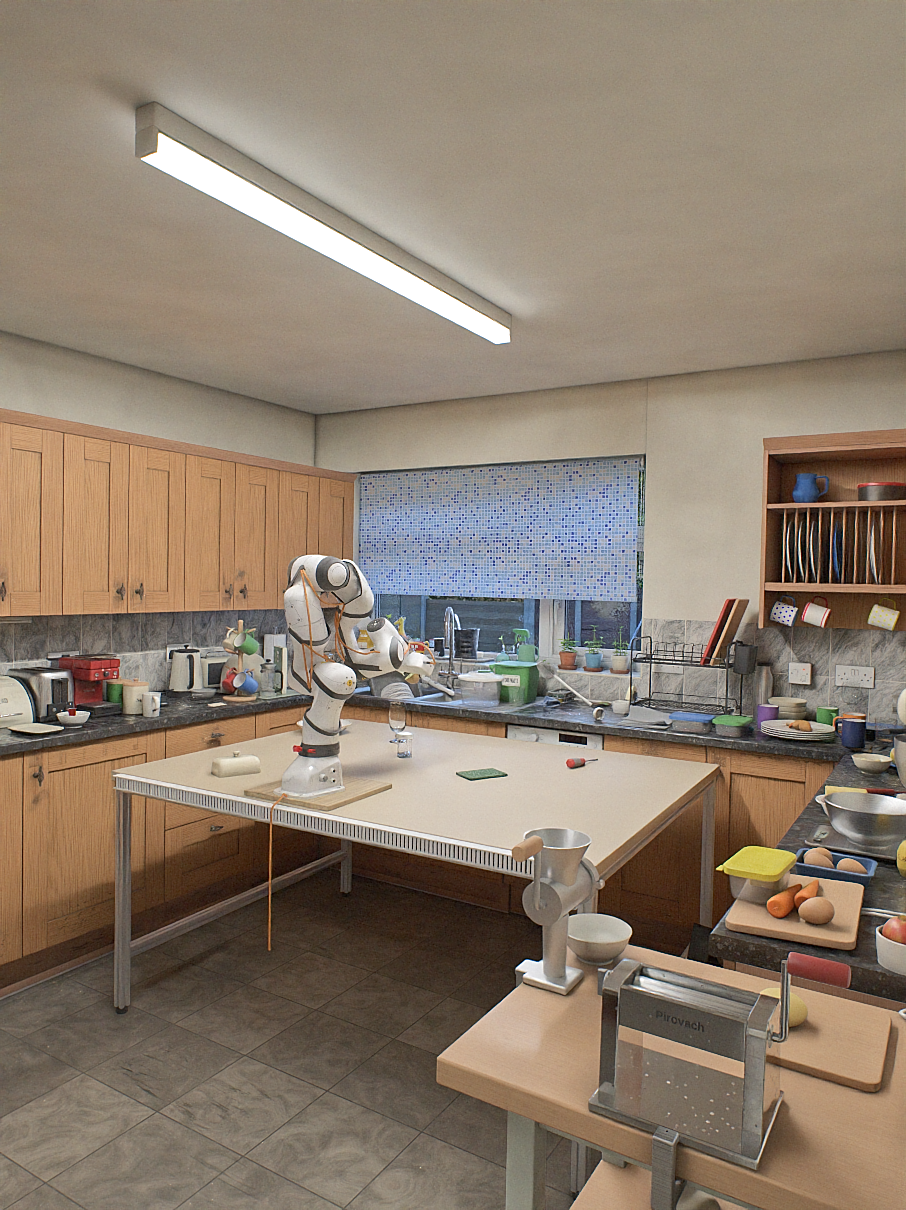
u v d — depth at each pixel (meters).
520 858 1.155
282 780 2.500
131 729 3.215
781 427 3.612
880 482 3.204
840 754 2.944
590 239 2.347
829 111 1.687
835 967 0.869
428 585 4.628
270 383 4.181
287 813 2.389
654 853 3.331
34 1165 2.087
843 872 1.610
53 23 1.462
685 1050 1.090
